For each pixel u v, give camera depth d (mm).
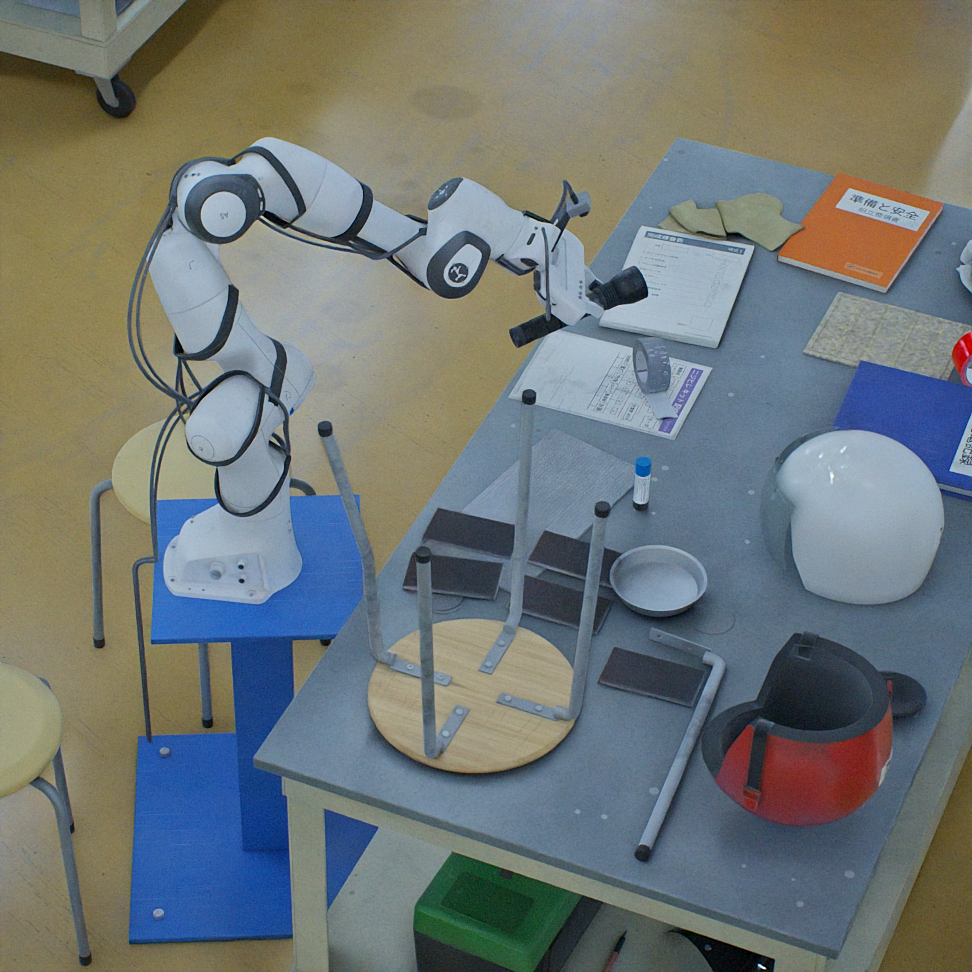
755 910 3944
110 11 6575
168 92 6864
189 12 7149
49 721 4609
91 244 6379
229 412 4308
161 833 5006
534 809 4084
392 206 6512
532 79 6934
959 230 5204
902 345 4929
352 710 4232
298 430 5887
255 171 4254
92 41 6597
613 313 4971
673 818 4075
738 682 4290
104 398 5958
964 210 5253
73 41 6620
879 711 3897
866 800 3952
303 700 4246
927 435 4701
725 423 4764
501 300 6243
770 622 4392
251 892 4904
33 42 6673
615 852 4023
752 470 4671
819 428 4758
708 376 4861
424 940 4394
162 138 6711
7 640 5393
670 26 7133
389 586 4442
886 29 7139
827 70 6987
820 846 4038
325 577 4594
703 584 4402
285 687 4727
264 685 4721
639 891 3985
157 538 4660
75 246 6373
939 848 5024
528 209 6511
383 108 6825
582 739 4193
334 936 4541
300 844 4290
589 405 4795
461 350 6103
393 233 4458
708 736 4045
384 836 4707
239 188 4201
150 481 4563
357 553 4639
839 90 6918
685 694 4257
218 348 4301
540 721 4189
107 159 6640
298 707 4235
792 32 7121
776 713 4088
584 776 4135
